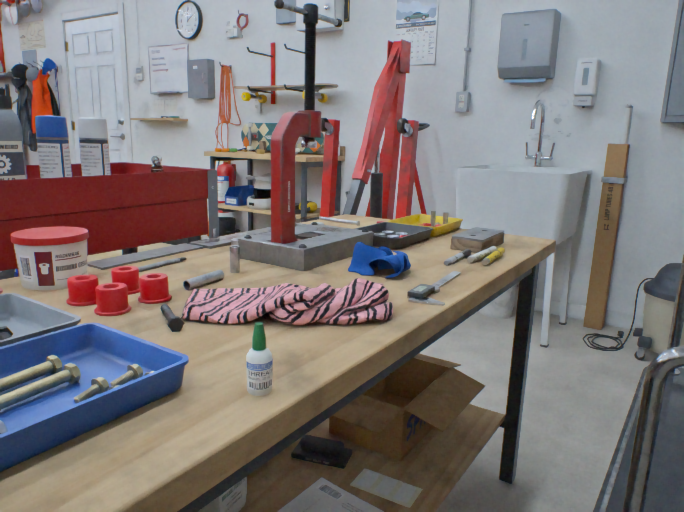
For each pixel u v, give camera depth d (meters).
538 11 2.844
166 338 0.708
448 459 1.353
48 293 0.884
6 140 1.121
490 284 1.044
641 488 0.919
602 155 2.908
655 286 2.494
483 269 1.127
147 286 0.843
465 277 1.059
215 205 1.563
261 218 4.372
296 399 0.556
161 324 0.758
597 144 2.912
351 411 1.315
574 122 2.956
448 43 3.270
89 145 1.281
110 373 0.595
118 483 0.416
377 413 1.301
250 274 1.037
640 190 2.837
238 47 4.195
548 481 1.629
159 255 1.151
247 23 4.046
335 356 0.665
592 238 3.008
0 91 6.143
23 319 0.744
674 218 2.773
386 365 0.716
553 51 2.868
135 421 0.505
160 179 1.394
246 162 4.357
